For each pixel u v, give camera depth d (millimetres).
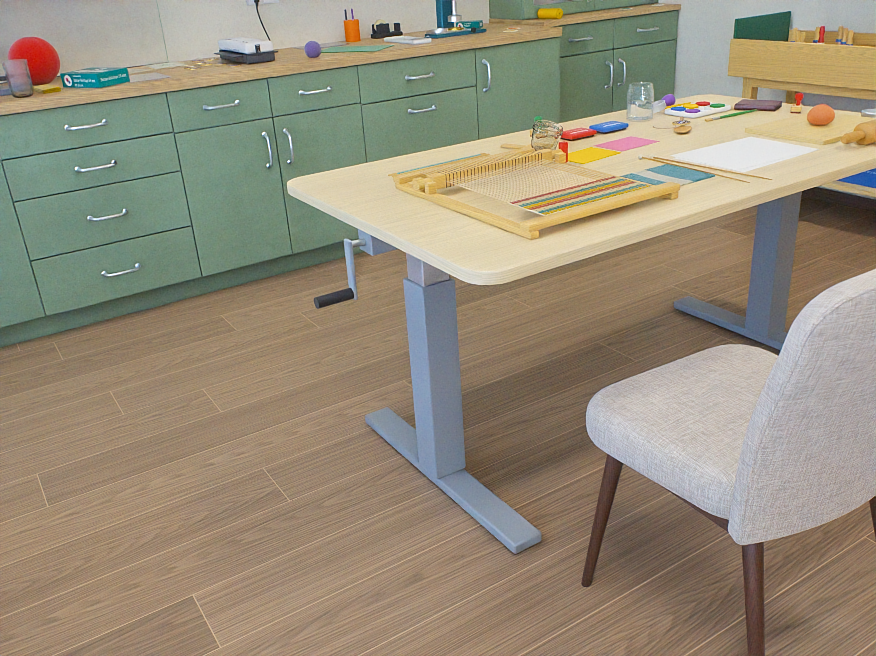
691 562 1795
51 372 2857
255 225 3395
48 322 3143
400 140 3634
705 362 1643
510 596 1736
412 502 2054
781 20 3885
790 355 1084
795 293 3065
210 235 3305
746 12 4142
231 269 3476
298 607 1747
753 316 2690
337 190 1986
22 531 2047
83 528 2043
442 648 1619
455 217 1726
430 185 1834
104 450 2369
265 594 1789
